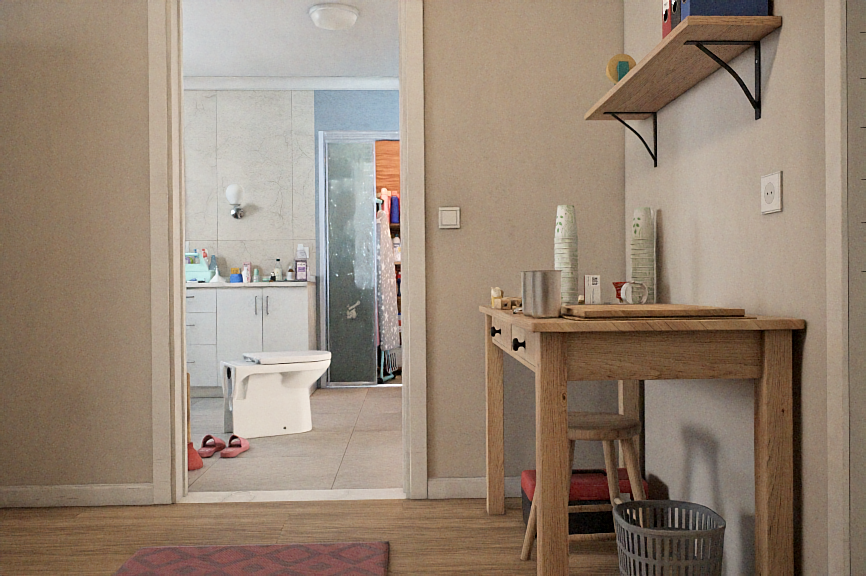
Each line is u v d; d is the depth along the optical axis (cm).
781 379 163.5
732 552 200.4
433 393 293.5
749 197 188.5
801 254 163.8
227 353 554.9
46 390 287.8
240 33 492.3
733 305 198.4
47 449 288.0
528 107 294.5
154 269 287.9
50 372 287.9
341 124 605.1
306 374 421.8
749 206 188.5
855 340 146.5
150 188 287.7
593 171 295.6
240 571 219.2
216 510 280.0
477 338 294.1
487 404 271.2
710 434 214.3
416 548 238.0
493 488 271.3
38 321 287.6
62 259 287.8
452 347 293.7
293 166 603.8
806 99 161.2
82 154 287.9
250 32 490.5
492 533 251.6
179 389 295.2
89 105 288.0
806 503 162.7
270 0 435.5
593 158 295.5
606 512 246.6
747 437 190.9
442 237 293.4
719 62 182.8
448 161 293.3
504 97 294.1
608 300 296.0
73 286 288.0
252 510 279.6
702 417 220.1
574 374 163.7
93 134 288.1
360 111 605.6
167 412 288.4
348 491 303.9
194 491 306.1
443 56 293.1
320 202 604.5
